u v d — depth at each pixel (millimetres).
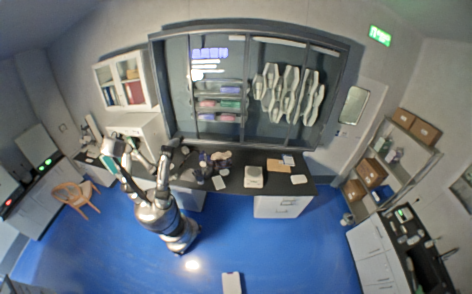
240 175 1482
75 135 1799
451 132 474
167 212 904
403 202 1011
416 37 604
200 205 1762
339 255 1255
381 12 621
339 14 775
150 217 808
